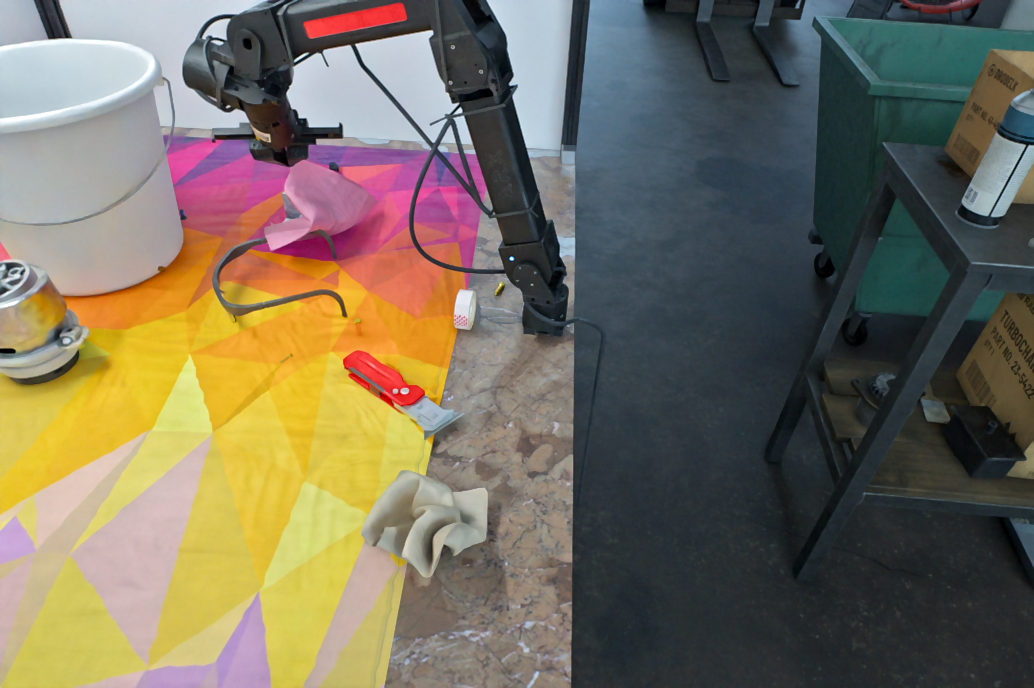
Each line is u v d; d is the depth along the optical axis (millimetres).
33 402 814
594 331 2336
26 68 965
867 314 2220
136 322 933
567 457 780
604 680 1453
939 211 1151
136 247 955
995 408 1500
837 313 1579
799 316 2438
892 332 2387
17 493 716
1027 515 1418
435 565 622
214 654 597
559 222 1171
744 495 1834
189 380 852
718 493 1836
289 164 983
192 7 1253
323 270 1040
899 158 1304
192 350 894
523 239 851
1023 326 1437
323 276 1028
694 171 3272
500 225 847
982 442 1402
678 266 2653
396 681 586
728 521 1769
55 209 861
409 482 679
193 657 594
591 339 2303
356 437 791
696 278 2595
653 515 1776
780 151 3477
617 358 2235
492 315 972
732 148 3483
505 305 990
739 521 1770
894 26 2108
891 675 1479
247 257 1059
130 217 926
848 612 1588
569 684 589
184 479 738
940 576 1666
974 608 1604
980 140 1229
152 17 1269
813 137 3624
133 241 947
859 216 1988
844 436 1510
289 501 721
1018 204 1181
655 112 3803
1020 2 4702
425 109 1349
